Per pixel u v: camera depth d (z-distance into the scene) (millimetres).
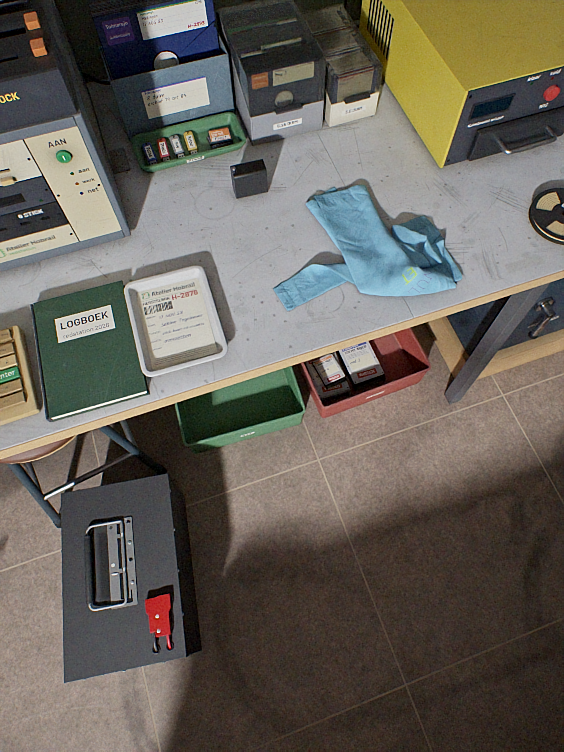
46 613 1390
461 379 1494
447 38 920
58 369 832
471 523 1482
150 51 961
